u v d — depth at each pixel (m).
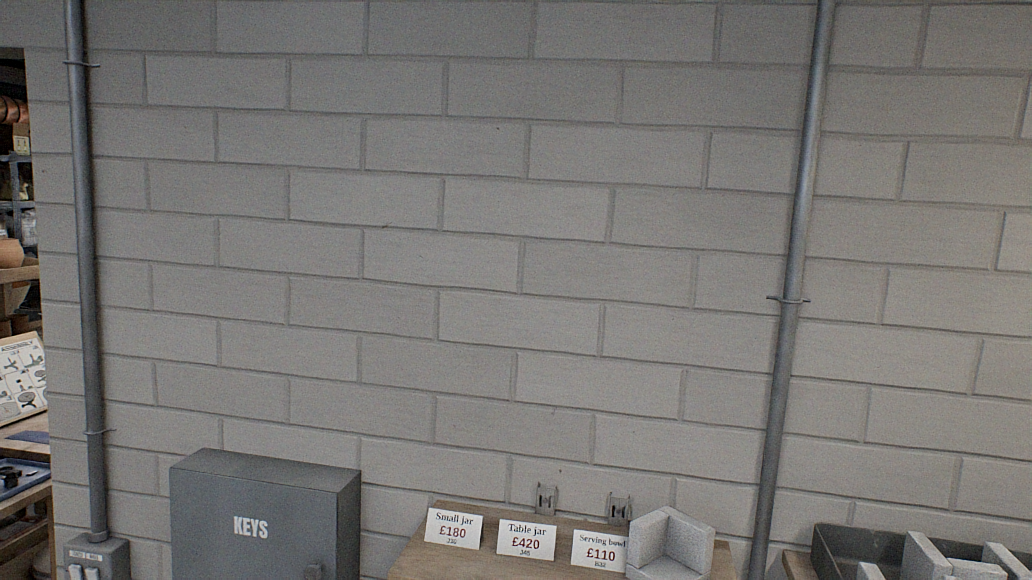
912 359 0.799
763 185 0.802
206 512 0.932
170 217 0.962
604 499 0.900
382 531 0.973
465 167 0.869
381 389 0.939
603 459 0.892
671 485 0.879
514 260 0.875
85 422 1.045
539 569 0.774
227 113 0.921
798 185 0.776
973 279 0.774
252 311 0.960
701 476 0.870
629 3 0.801
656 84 0.809
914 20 0.746
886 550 0.809
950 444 0.805
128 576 1.065
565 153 0.842
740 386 0.843
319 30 0.879
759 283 0.820
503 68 0.841
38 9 0.953
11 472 2.207
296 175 0.915
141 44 0.931
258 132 0.917
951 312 0.783
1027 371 0.777
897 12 0.748
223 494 0.922
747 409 0.846
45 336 1.035
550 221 0.858
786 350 0.801
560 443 0.900
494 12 0.832
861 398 0.817
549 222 0.859
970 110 0.749
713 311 0.836
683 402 0.860
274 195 0.926
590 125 0.831
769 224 0.808
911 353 0.799
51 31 0.954
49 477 2.294
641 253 0.842
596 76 0.821
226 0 0.897
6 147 6.430
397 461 0.951
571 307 0.870
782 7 0.769
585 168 0.840
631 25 0.804
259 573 0.930
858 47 0.761
